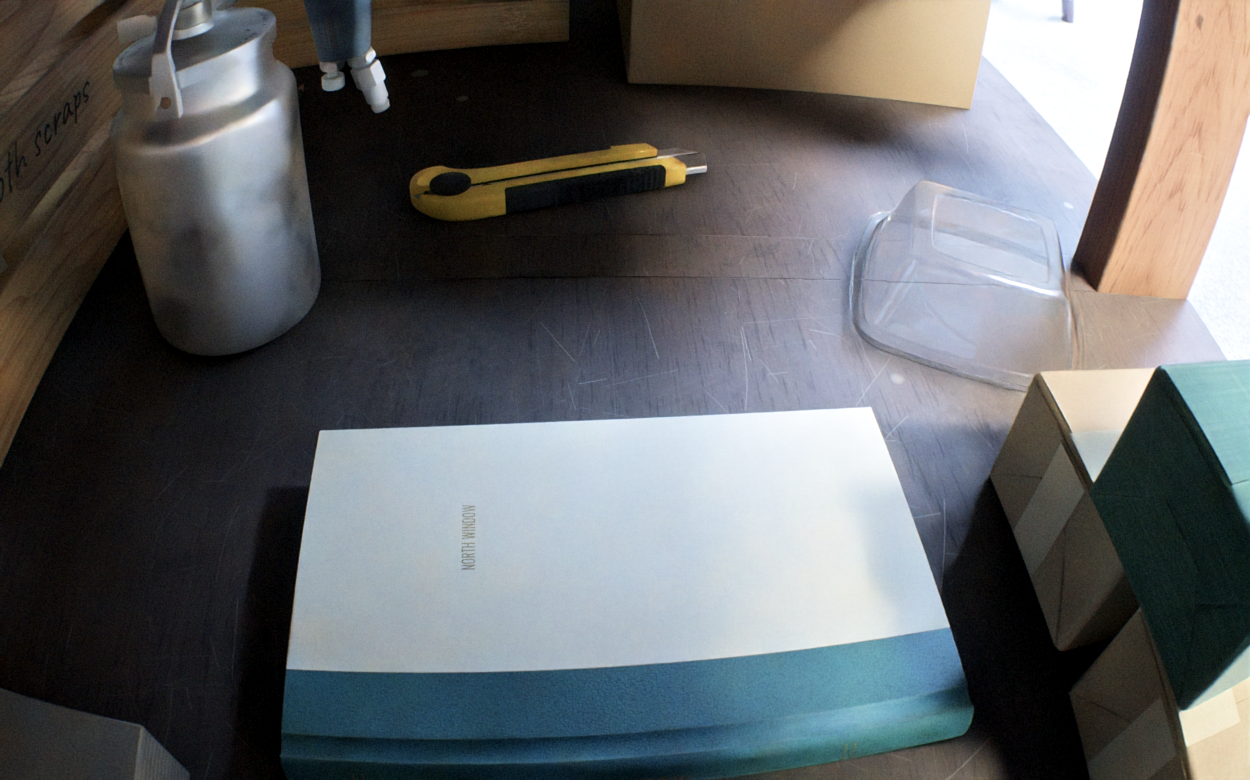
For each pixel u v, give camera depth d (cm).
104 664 26.4
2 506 31.1
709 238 47.4
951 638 27.2
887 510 31.3
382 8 64.1
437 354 39.8
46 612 27.5
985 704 27.4
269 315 38.7
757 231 48.2
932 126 60.6
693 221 48.6
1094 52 127.8
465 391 38.1
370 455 32.3
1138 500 23.2
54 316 38.7
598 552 29.6
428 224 47.6
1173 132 38.2
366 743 23.9
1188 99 36.6
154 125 30.6
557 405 37.7
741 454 33.1
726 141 56.0
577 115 58.0
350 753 23.6
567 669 26.3
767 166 53.8
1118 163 42.3
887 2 57.6
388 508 30.5
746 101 61.0
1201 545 19.8
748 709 25.4
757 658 26.7
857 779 25.5
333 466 31.8
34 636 26.5
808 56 60.9
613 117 57.9
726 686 26.0
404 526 30.0
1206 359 42.4
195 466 34.0
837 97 62.8
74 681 25.5
